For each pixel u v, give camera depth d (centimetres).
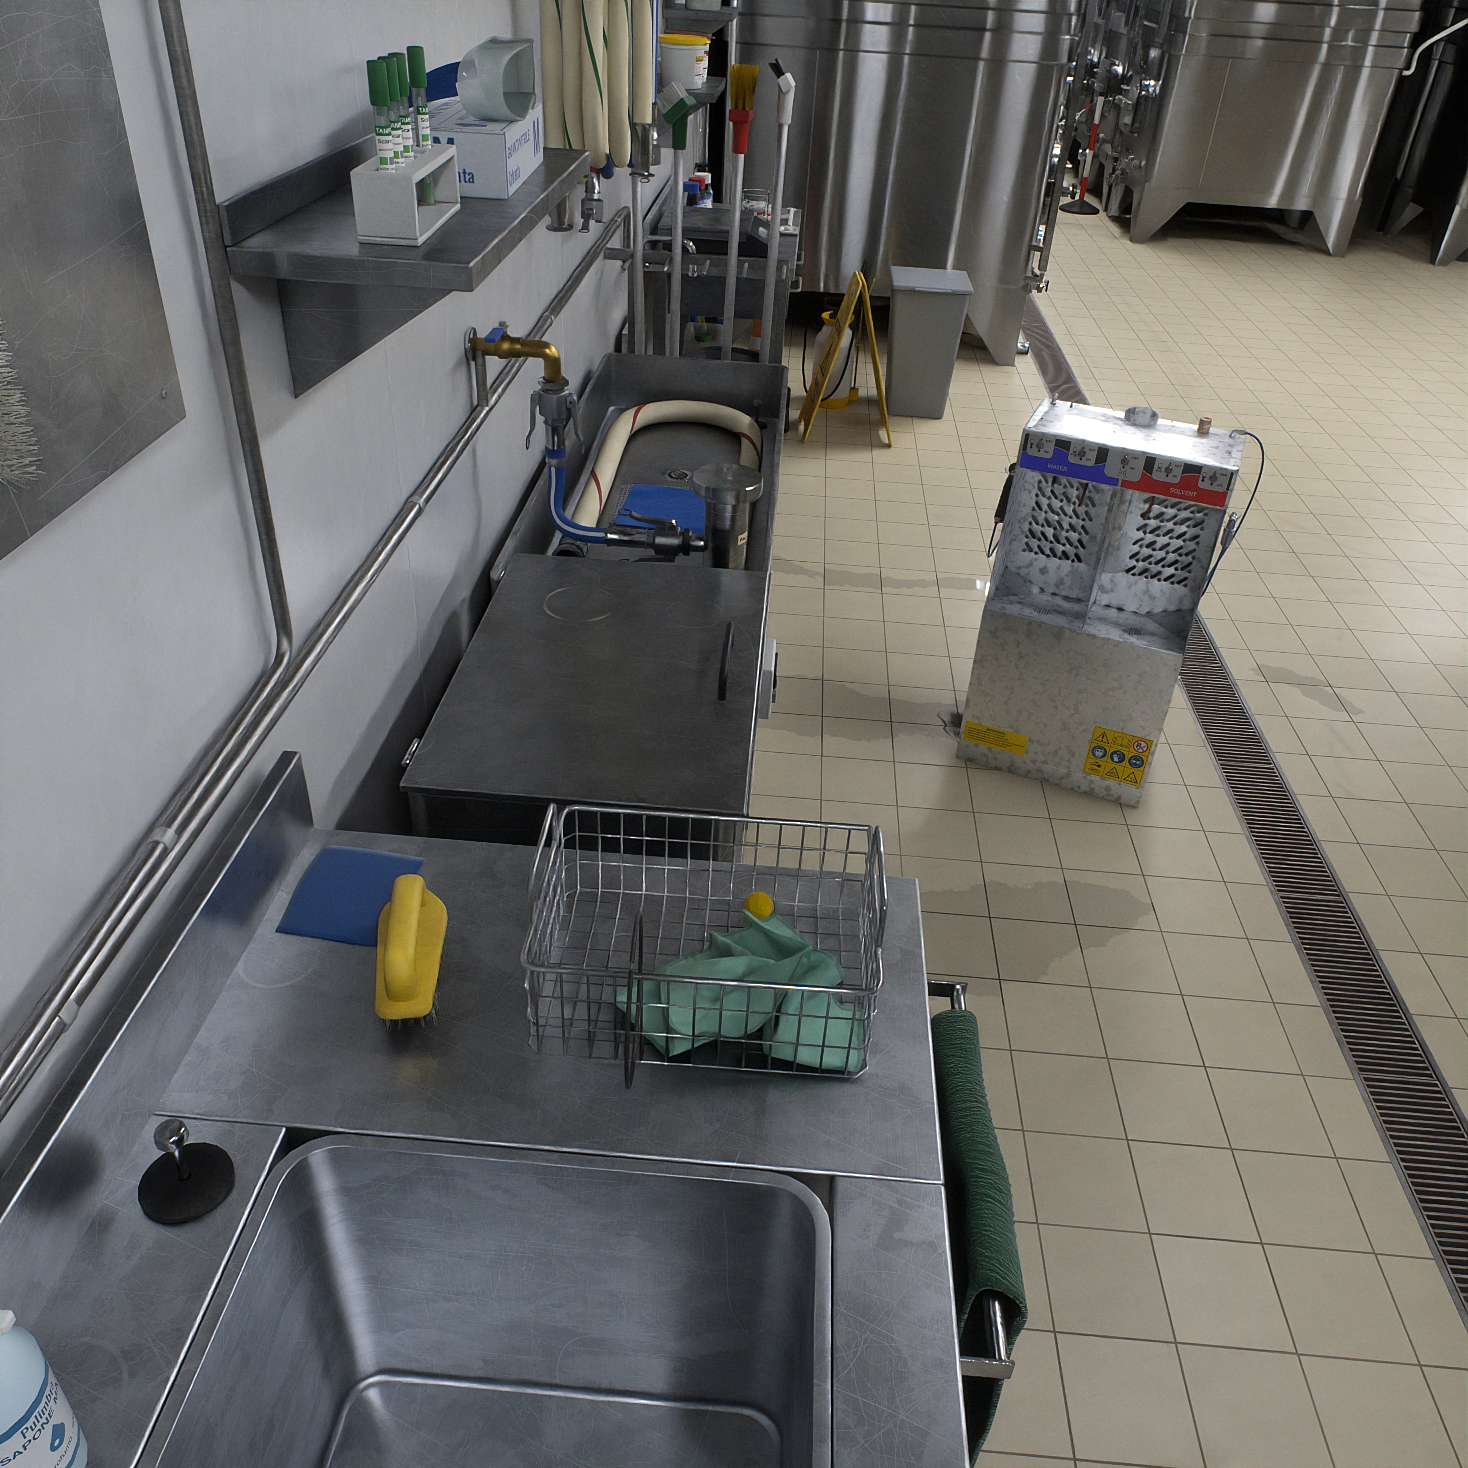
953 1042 118.8
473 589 201.5
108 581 91.8
